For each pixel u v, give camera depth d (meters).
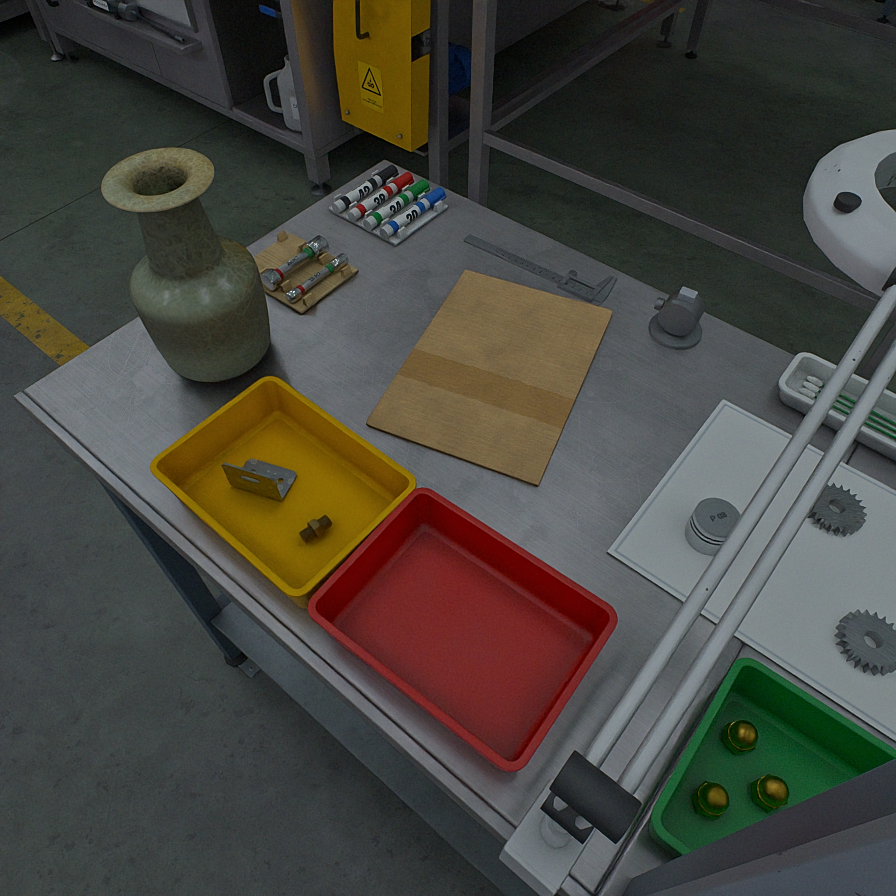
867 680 0.621
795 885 0.236
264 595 0.674
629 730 0.599
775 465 0.368
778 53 3.286
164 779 1.380
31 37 3.388
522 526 0.720
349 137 2.519
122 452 0.776
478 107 2.144
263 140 2.802
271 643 1.303
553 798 0.481
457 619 0.656
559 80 2.428
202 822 1.334
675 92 3.048
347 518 0.722
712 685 0.622
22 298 2.233
